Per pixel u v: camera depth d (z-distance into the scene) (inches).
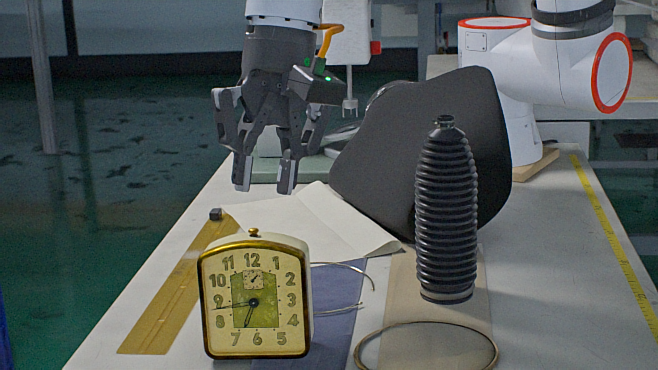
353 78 247.84
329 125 199.19
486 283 41.97
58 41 264.58
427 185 38.97
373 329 38.19
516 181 56.19
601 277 42.19
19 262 130.19
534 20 53.08
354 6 56.81
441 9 170.72
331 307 40.23
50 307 115.24
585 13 50.82
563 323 37.95
